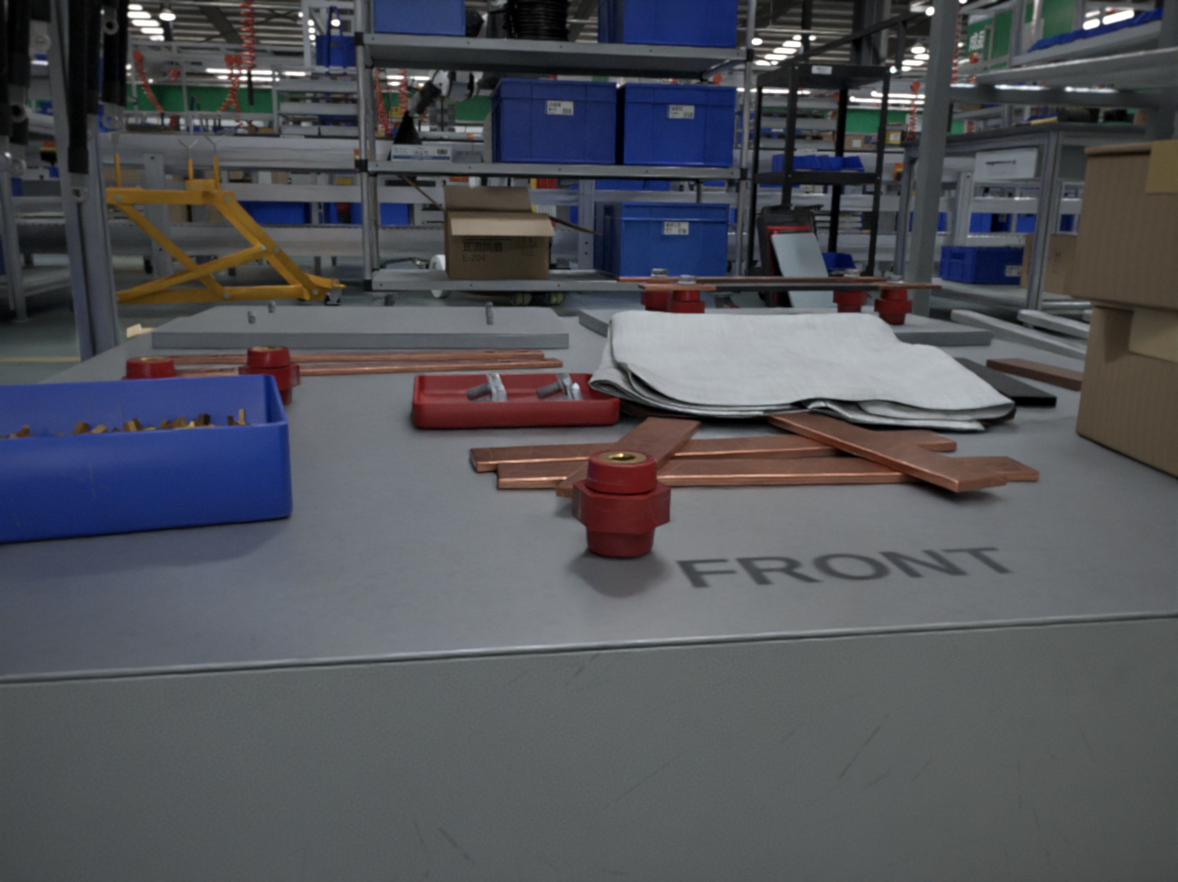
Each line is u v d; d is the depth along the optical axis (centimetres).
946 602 32.3
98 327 123.0
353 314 98.7
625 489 35.0
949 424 56.7
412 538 37.6
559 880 30.6
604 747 29.7
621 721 29.6
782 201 429.0
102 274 121.7
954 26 145.2
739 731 30.4
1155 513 42.2
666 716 29.8
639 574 34.3
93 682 26.7
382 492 43.4
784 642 29.9
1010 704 31.7
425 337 86.0
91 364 75.3
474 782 29.3
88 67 97.4
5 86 74.4
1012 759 32.3
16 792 27.1
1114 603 32.4
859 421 56.5
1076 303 354.1
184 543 36.6
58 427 46.3
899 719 31.2
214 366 75.3
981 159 381.8
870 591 33.1
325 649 28.1
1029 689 31.7
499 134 354.3
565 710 29.2
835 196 478.3
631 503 34.7
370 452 50.3
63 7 114.1
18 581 32.7
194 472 37.7
